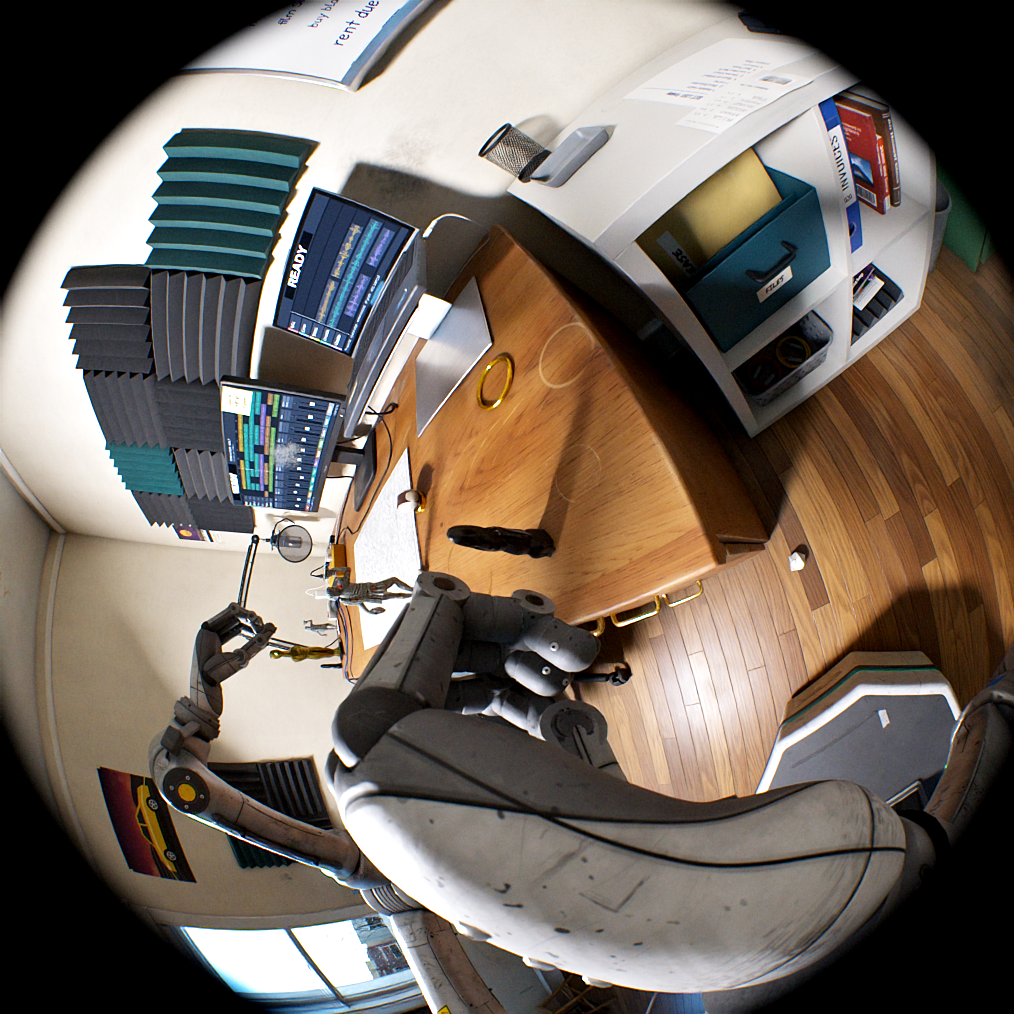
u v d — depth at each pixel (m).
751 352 0.420
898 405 0.361
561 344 0.303
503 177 0.382
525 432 0.336
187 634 0.957
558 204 0.282
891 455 0.395
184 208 0.160
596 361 0.267
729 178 0.219
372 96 0.161
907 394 0.332
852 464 0.491
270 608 1.342
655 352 0.899
